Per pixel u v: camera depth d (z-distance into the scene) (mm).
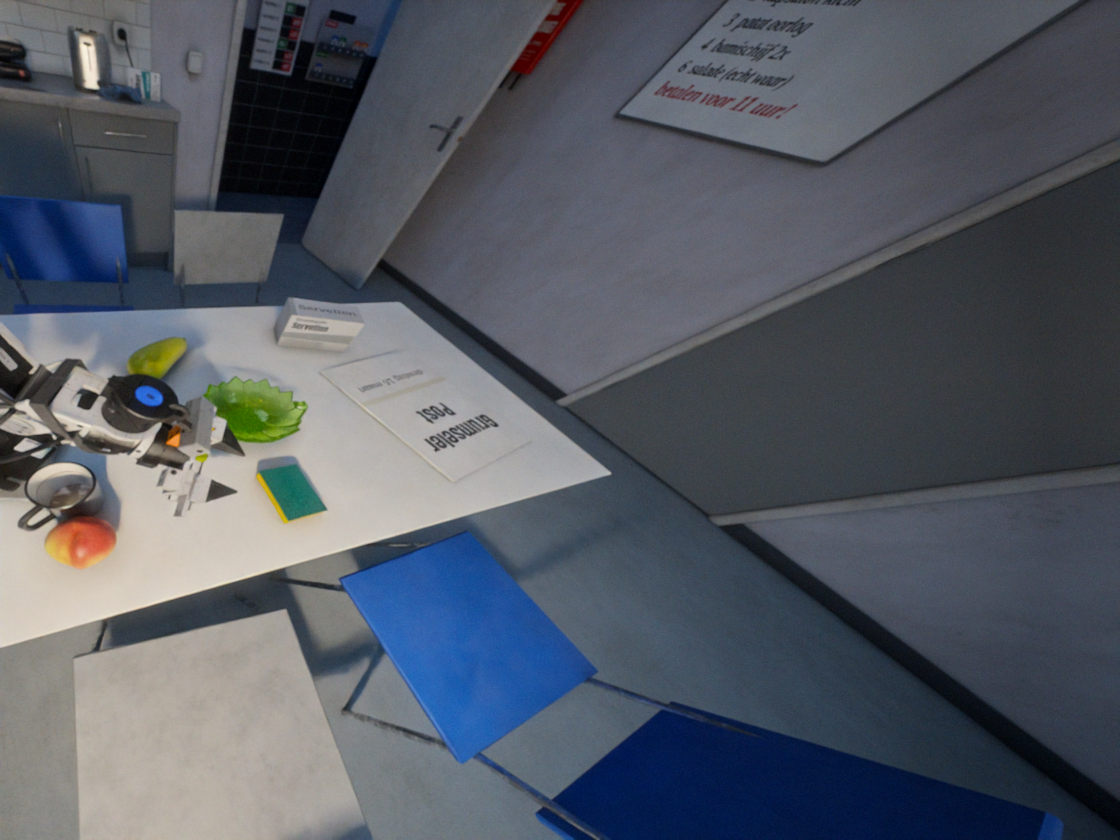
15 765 778
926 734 1118
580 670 679
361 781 846
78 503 380
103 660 577
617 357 1737
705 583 1363
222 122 1982
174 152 1686
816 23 1108
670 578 1354
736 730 506
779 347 1323
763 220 1285
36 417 295
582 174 1681
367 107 2057
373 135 2076
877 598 1276
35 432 328
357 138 2176
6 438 478
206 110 1922
